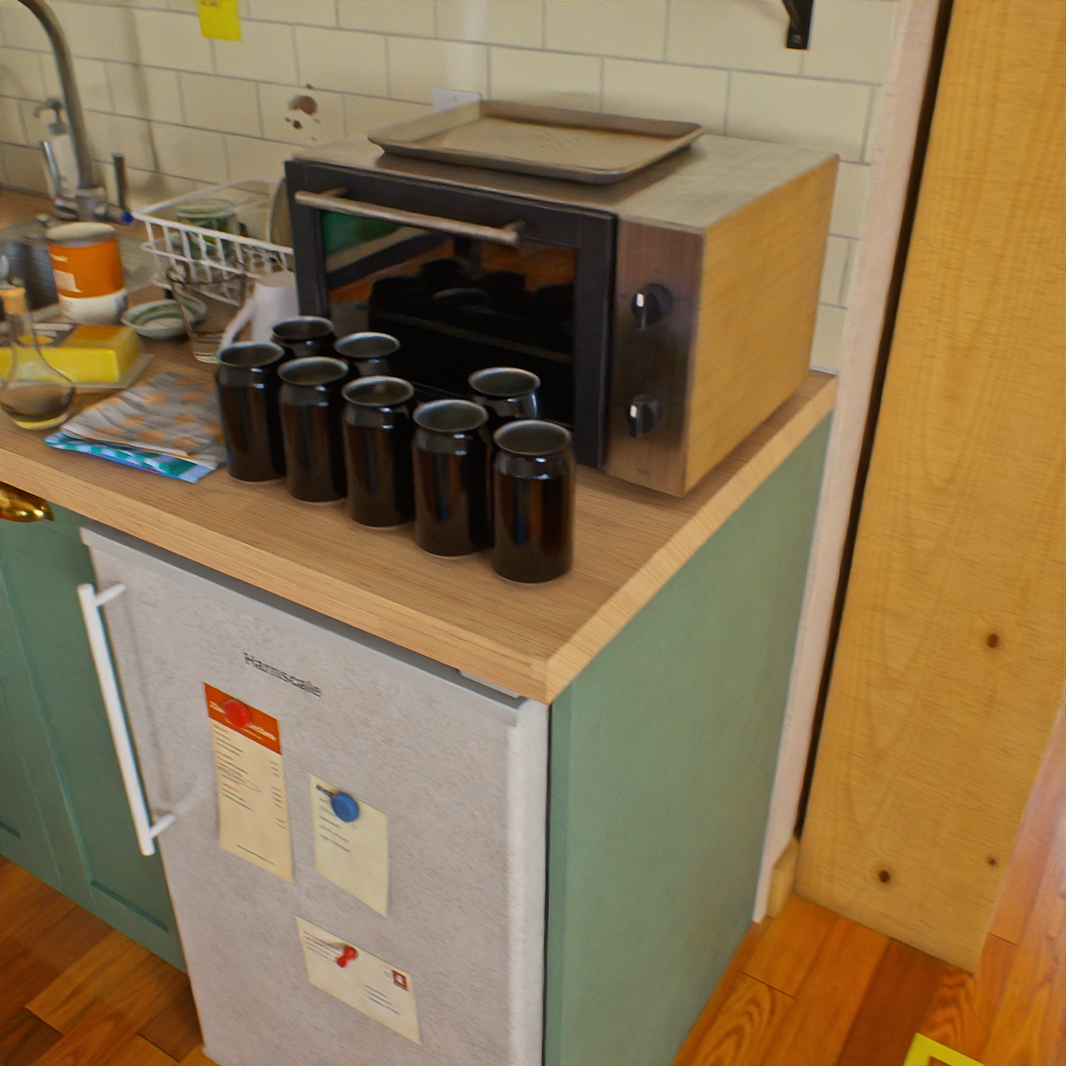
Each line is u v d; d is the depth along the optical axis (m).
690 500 1.003
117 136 1.699
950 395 1.283
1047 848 1.850
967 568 1.365
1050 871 1.808
